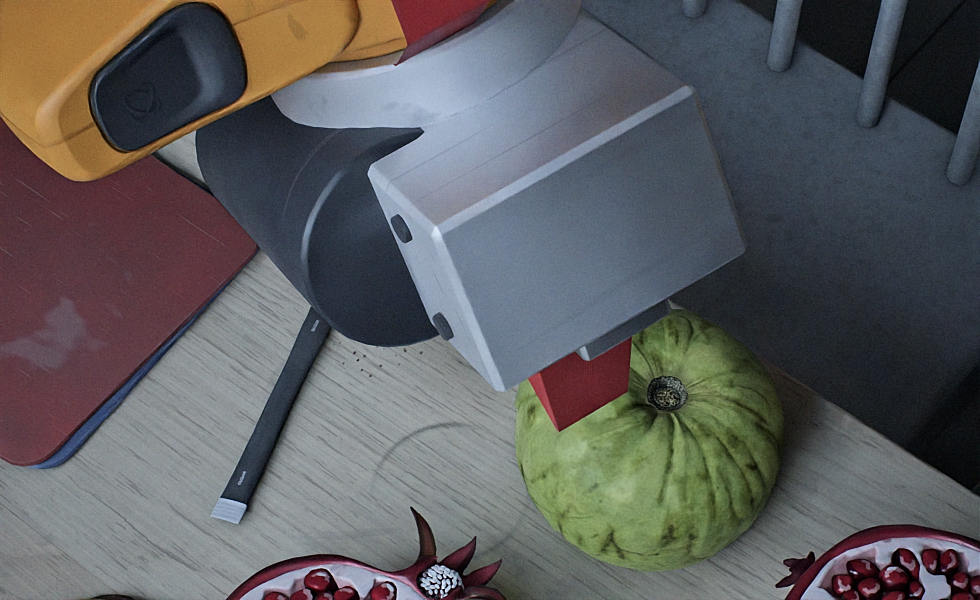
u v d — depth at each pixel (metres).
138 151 0.520
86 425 1.067
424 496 1.045
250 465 1.049
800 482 1.038
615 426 0.964
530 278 0.528
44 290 1.101
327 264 0.547
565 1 0.555
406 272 0.556
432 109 0.543
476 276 0.522
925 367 1.401
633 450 0.963
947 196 1.462
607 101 0.531
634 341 0.987
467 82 0.542
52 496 1.054
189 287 1.098
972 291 1.426
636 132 0.524
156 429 1.069
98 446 1.066
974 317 1.416
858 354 1.408
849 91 1.507
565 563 1.024
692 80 1.518
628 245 0.535
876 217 1.457
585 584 1.019
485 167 0.526
